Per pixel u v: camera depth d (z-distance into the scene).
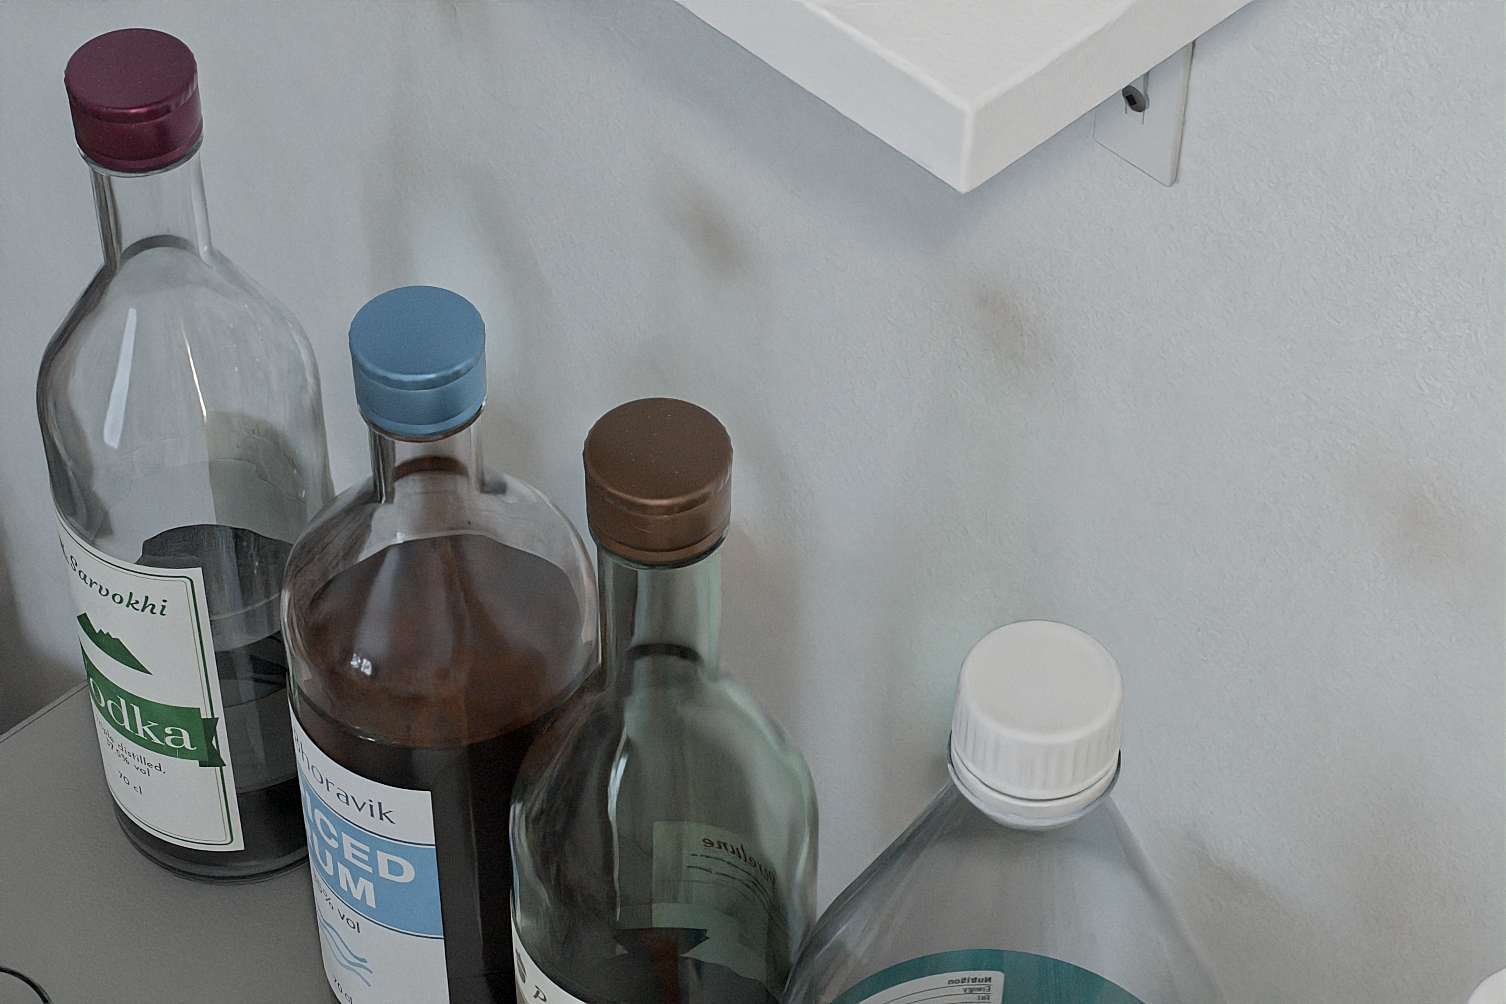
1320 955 0.882
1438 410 0.743
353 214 1.057
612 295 0.970
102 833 1.090
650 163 0.920
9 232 1.257
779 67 0.562
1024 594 0.896
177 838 1.058
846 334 0.894
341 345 1.109
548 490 1.057
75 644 1.428
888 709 0.976
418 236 1.034
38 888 1.076
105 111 0.882
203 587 0.976
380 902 0.966
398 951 0.979
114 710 1.028
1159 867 0.916
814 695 1.003
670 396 0.975
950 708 0.952
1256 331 0.774
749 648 1.016
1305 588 0.809
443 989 0.988
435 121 0.992
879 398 0.898
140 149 0.891
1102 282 0.805
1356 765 0.830
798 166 0.871
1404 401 0.750
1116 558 0.858
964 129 0.535
